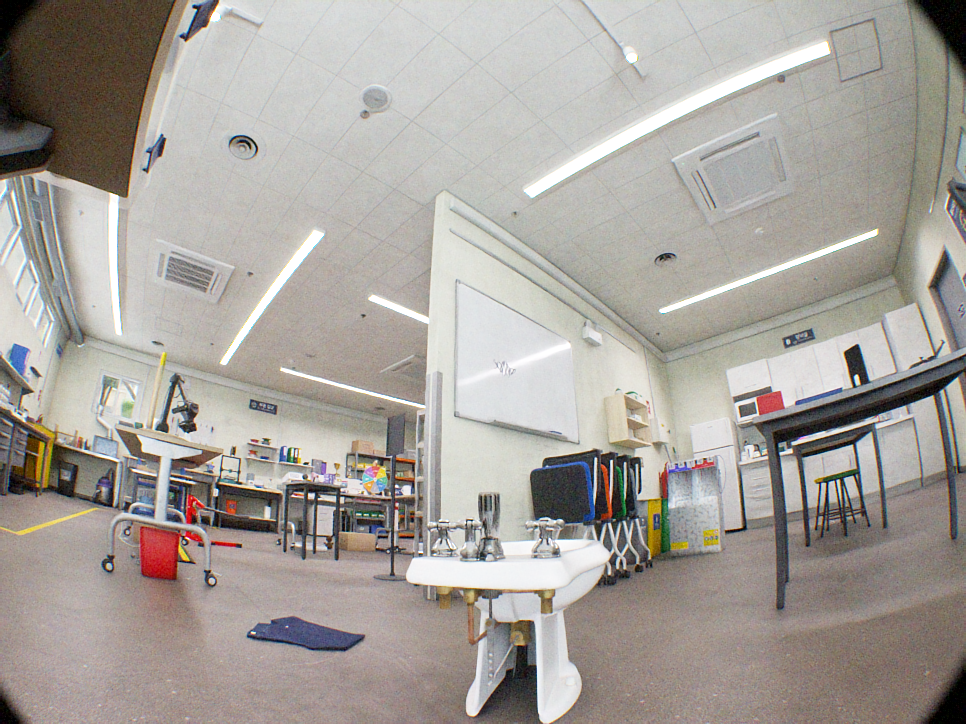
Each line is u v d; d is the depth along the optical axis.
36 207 1.825
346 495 4.522
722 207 2.830
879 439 2.828
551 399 3.113
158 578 1.335
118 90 0.152
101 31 0.103
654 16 1.452
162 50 0.146
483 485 2.362
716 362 5.167
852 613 0.631
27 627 0.348
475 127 2.342
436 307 2.526
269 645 0.914
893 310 3.198
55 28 0.076
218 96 1.826
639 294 4.298
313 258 3.633
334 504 4.581
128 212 2.586
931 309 2.294
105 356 5.000
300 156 2.458
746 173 2.432
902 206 2.174
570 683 0.690
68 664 0.337
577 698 0.664
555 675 0.718
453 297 2.630
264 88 1.865
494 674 0.535
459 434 2.339
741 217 2.942
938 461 2.125
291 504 6.876
